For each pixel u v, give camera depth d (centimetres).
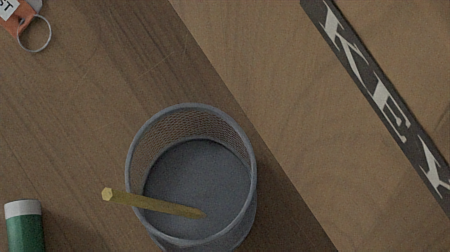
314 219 78.3
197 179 78.8
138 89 80.5
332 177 41.7
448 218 29.4
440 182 27.8
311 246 77.9
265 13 35.5
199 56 80.8
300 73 36.0
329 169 41.3
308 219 78.3
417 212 32.3
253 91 46.8
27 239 76.0
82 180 79.3
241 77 47.5
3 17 81.4
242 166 78.9
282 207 78.5
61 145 79.9
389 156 31.5
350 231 45.1
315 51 32.3
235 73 48.3
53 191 79.2
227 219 78.1
